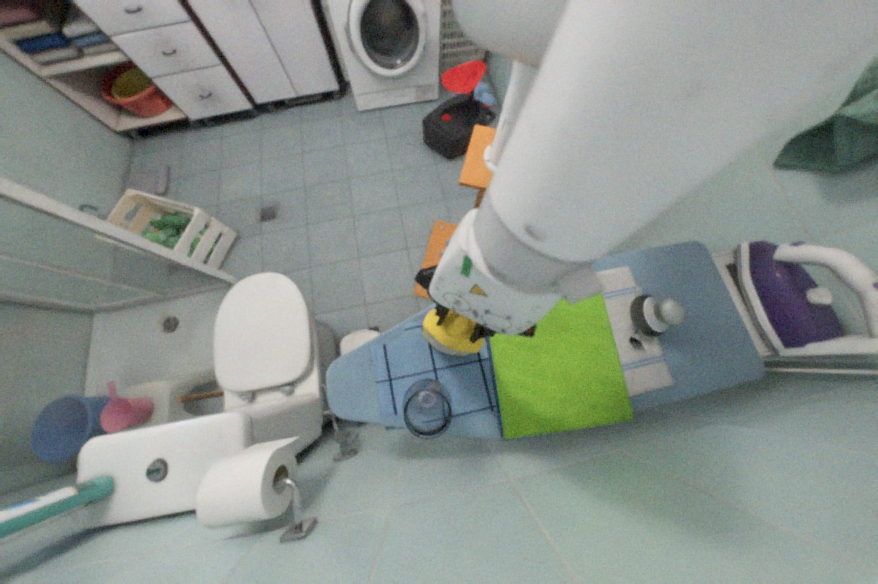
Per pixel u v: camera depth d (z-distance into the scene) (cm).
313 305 137.3
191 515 45.6
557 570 21.2
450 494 37.5
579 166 7.7
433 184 156.2
